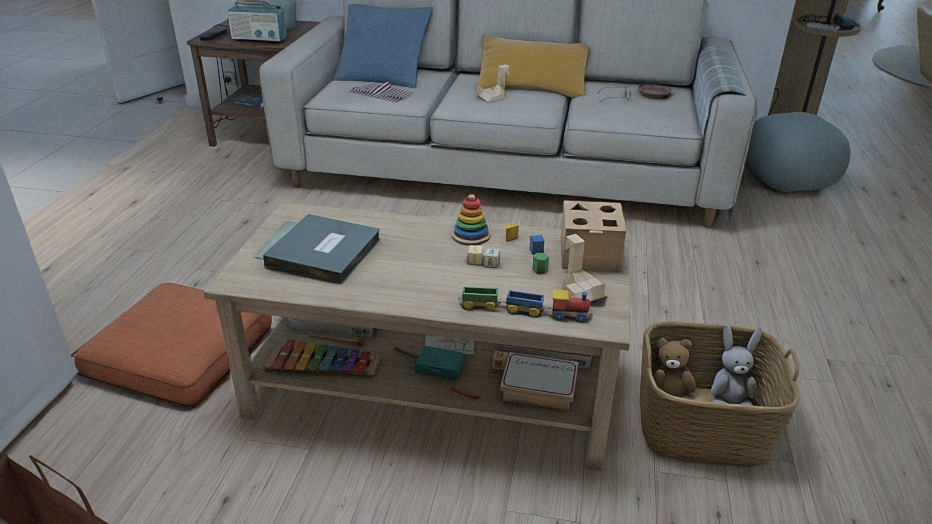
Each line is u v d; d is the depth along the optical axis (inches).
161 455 80.79
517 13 132.34
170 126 160.54
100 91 178.83
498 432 84.27
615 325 71.38
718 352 87.89
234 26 138.23
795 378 78.02
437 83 134.60
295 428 84.45
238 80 164.50
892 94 183.23
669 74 131.97
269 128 127.88
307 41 133.78
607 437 83.79
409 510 74.93
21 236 78.07
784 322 102.64
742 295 108.12
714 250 118.84
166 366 86.69
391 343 88.49
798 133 130.26
